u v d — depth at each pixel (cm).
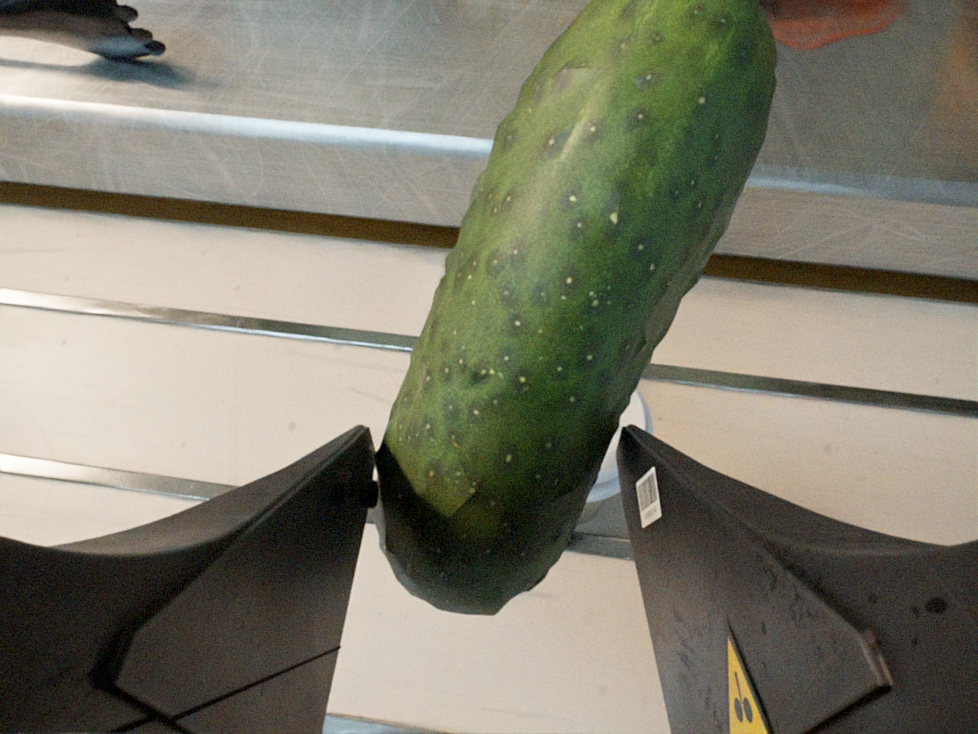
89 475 26.3
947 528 24.7
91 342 28.8
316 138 25.1
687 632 10.1
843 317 28.1
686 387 27.2
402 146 24.9
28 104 26.0
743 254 28.0
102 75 26.3
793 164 23.7
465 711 22.9
